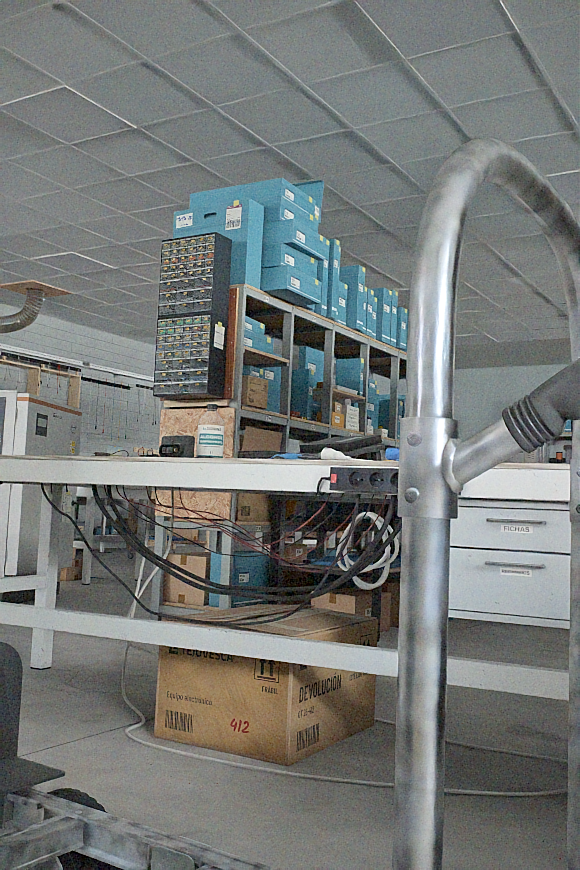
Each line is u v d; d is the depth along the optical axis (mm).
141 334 12039
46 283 9377
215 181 6183
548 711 3098
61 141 5580
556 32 4092
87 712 2792
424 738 534
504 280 8449
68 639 4198
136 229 7363
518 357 12507
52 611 2580
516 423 519
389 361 7024
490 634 5025
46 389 11029
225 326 4782
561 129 5117
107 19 4153
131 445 12395
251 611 2720
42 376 10974
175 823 1864
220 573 4779
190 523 4833
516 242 7262
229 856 1027
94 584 6905
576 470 868
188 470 2392
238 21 4120
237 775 2212
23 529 5344
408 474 549
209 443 2748
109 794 2029
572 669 859
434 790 533
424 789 532
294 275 4951
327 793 2104
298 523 5278
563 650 4540
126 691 3121
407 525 552
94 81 4774
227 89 4800
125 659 2907
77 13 4113
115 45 4386
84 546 6851
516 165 671
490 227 6913
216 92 4841
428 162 5681
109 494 2608
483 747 2551
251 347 4947
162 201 6645
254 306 5283
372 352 6656
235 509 4713
